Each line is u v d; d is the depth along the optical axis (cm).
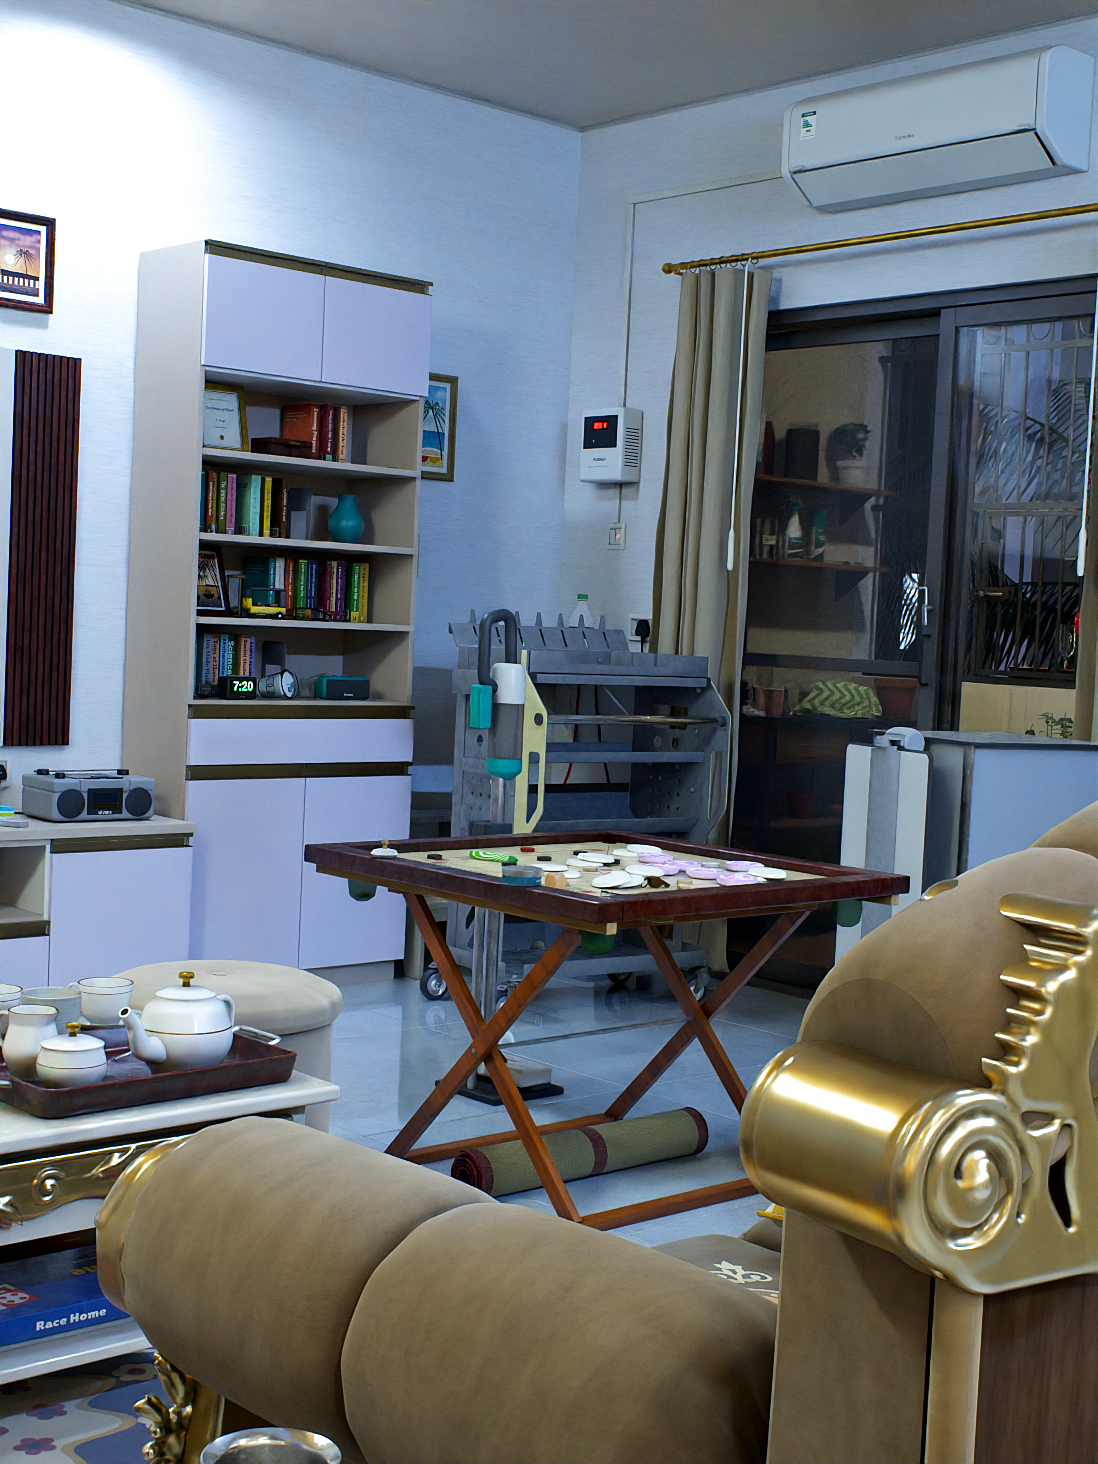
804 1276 110.2
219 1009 267.2
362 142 603.9
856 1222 98.7
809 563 609.4
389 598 592.7
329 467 559.6
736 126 611.9
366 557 601.2
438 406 629.9
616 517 650.4
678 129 630.6
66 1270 271.4
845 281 580.0
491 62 590.6
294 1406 140.0
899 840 465.7
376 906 582.0
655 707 609.8
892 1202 95.6
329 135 595.5
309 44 580.7
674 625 607.1
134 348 556.0
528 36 562.6
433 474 629.8
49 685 542.7
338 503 586.8
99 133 543.9
